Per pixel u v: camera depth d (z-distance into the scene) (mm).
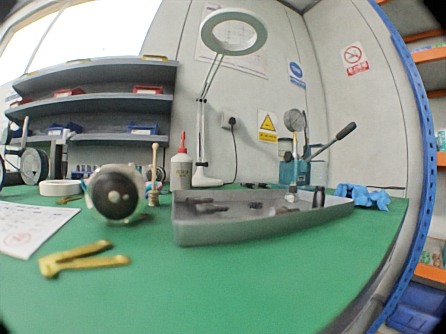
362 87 728
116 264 78
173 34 650
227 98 781
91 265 67
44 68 369
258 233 141
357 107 809
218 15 235
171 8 619
